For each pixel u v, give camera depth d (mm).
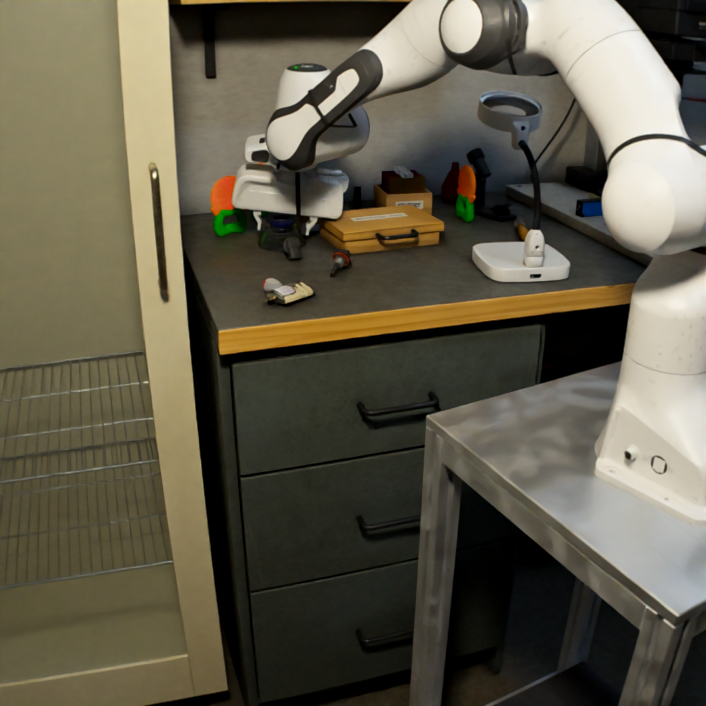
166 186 1111
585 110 884
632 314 901
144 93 1049
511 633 1797
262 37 1593
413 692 1294
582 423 1058
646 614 758
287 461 1265
